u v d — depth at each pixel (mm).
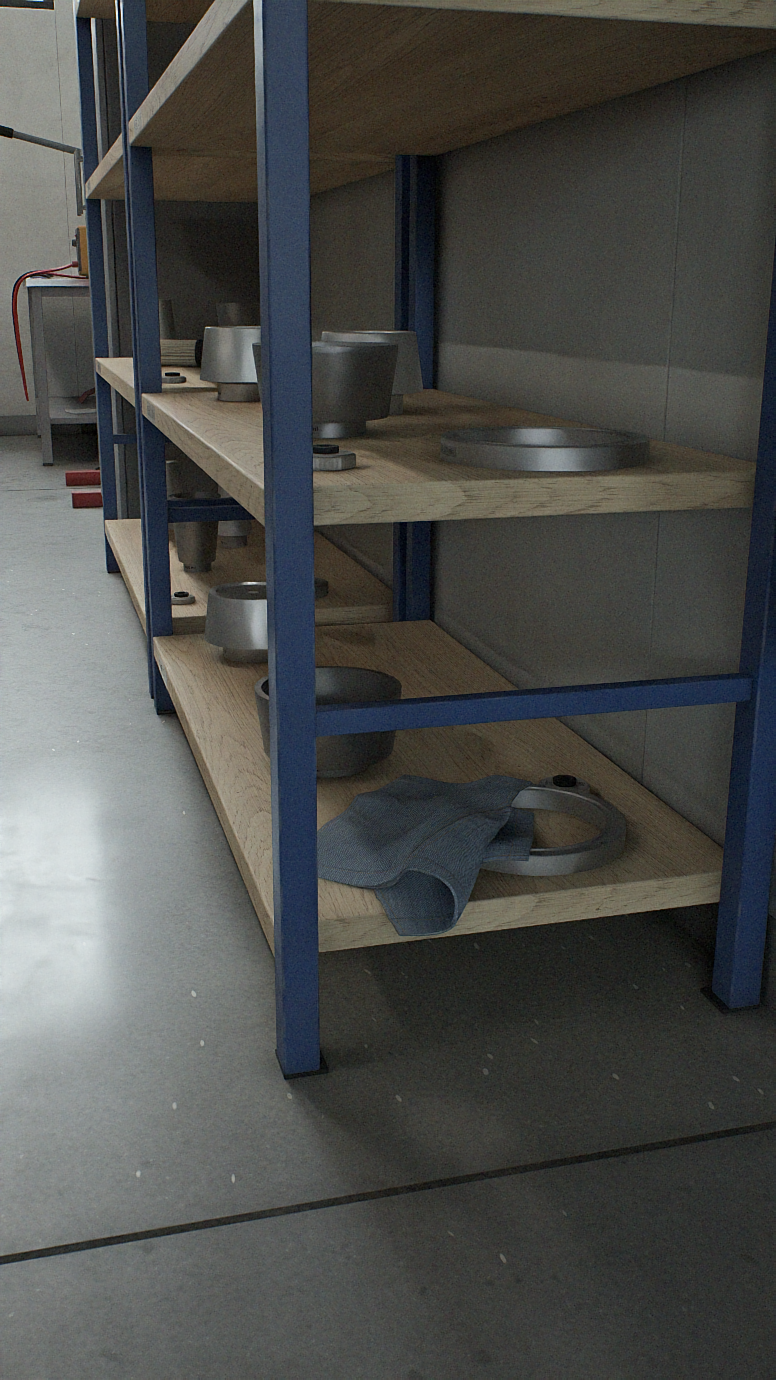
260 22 984
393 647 2200
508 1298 966
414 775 1616
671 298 1454
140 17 1995
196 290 3409
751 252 1290
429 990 1393
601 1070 1251
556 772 1628
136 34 2000
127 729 2221
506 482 1170
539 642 1907
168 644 2213
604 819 1431
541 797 1508
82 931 1519
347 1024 1328
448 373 2220
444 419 1720
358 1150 1133
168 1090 1217
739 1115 1183
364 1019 1337
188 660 2117
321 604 2501
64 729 2220
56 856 1720
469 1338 929
